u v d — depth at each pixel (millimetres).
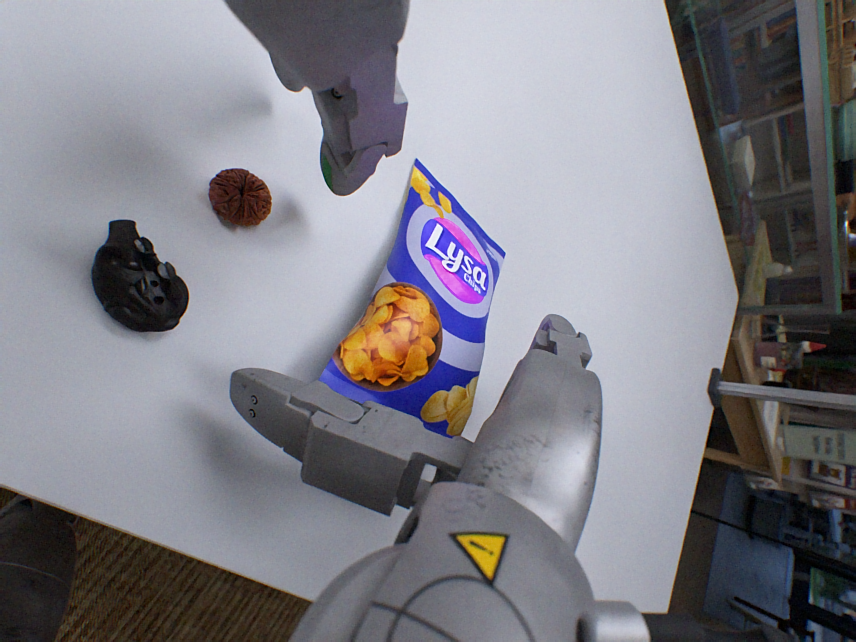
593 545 424
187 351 172
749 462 1630
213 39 178
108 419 154
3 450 135
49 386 143
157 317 151
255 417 133
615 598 461
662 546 564
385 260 241
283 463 200
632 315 489
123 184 157
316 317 211
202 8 175
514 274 328
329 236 216
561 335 185
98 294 143
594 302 422
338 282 220
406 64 251
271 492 196
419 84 258
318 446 116
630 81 480
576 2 392
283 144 199
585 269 408
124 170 157
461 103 284
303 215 206
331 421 117
